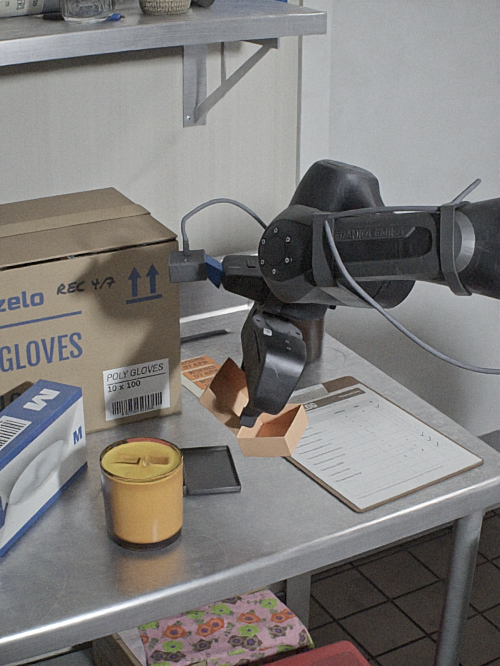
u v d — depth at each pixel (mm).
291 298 1094
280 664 1810
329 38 1886
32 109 1687
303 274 1067
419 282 2447
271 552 1299
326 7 1858
